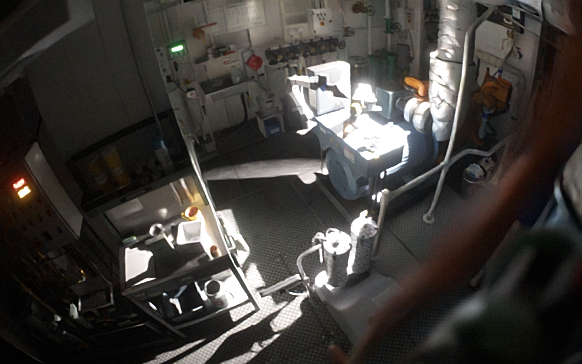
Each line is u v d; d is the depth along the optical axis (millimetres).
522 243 158
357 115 1794
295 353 1590
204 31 3047
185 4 2728
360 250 1552
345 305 1558
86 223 1256
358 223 1544
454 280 92
